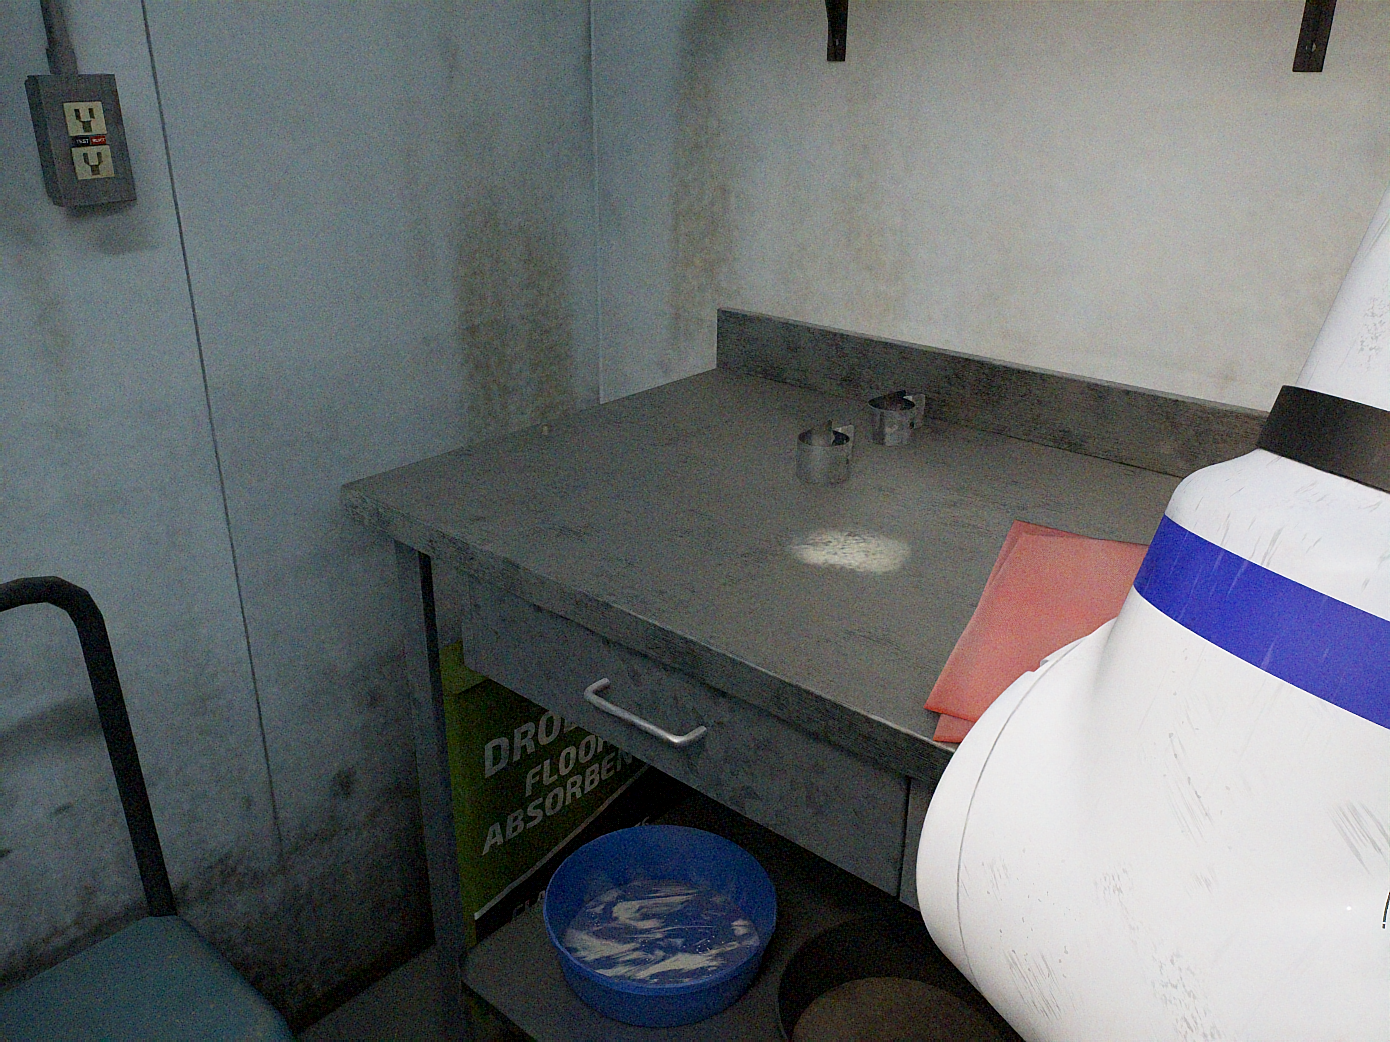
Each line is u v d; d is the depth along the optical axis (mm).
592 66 1570
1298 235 1055
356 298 1388
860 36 1291
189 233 1216
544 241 1587
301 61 1259
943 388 1318
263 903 1524
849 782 830
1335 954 298
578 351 1691
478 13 1411
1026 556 981
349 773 1575
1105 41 1118
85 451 1195
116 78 1123
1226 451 1127
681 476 1165
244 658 1403
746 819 1640
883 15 1265
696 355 1598
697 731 914
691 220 1533
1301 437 342
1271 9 1018
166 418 1251
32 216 1100
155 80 1155
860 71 1303
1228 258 1101
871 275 1372
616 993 1273
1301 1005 297
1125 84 1118
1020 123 1198
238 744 1429
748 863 1452
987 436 1282
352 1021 1657
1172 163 1110
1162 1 1074
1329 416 333
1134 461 1192
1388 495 315
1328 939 301
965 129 1240
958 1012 1314
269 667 1434
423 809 1287
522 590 985
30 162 1086
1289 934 307
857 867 850
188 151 1193
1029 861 372
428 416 1516
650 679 948
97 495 1216
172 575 1304
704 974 1365
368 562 1506
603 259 1664
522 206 1542
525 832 1597
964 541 1019
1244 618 325
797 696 801
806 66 1348
